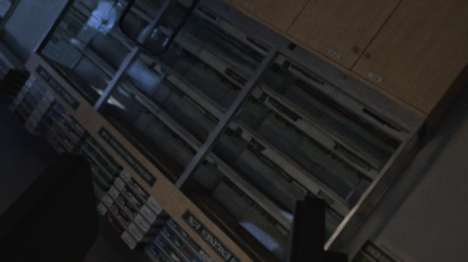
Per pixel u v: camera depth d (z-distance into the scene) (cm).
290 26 244.8
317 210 10.3
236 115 244.0
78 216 11.7
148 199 268.4
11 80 374.1
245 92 247.6
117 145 280.3
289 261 9.3
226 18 268.1
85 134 306.4
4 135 324.2
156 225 268.5
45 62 330.0
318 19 237.5
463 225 222.6
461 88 227.5
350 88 221.1
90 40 315.3
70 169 11.2
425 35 210.5
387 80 213.9
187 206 247.5
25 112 337.0
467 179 226.4
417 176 237.2
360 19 226.9
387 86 213.2
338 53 228.2
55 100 328.5
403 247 232.4
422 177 236.0
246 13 259.4
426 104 203.4
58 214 10.6
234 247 229.4
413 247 230.3
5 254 8.8
